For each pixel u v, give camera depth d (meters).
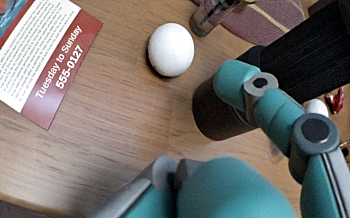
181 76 0.226
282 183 0.263
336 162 0.069
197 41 0.249
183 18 0.248
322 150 0.075
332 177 0.065
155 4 0.234
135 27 0.214
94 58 0.187
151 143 0.193
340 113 0.421
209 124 0.205
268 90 0.109
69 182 0.154
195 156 0.211
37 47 0.163
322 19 0.109
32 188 0.140
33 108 0.152
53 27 0.173
